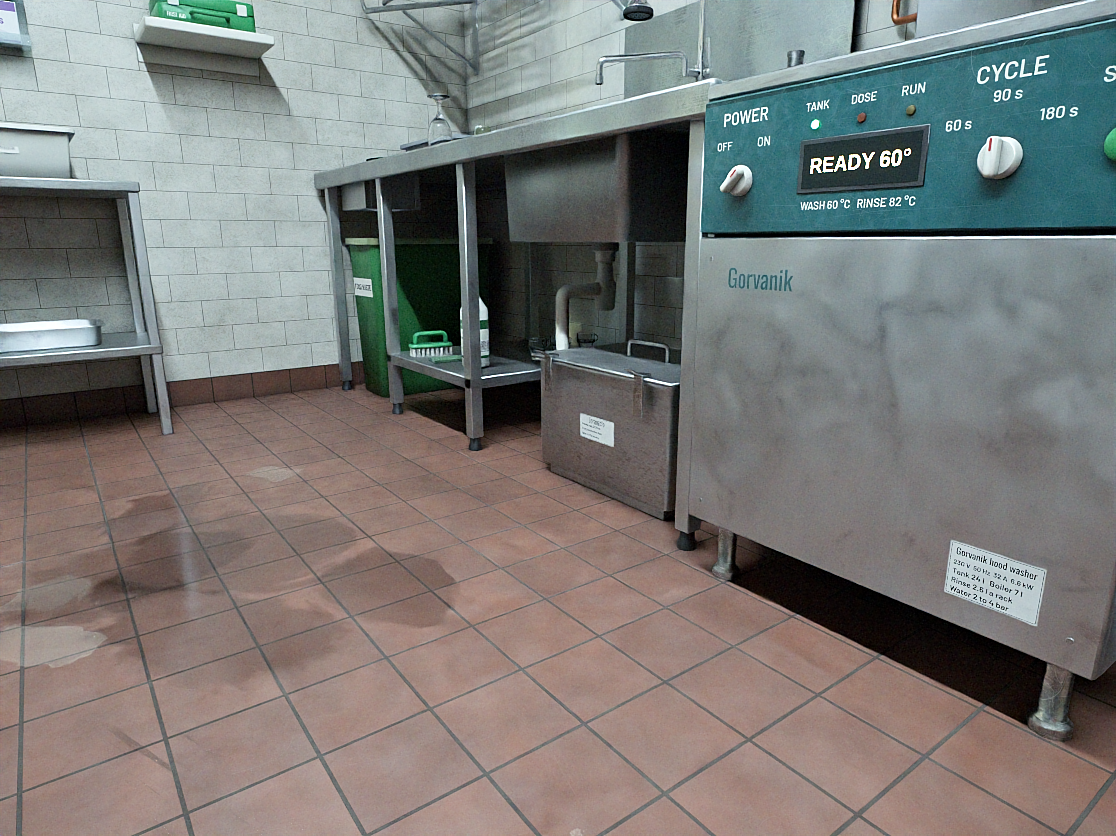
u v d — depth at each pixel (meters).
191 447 2.164
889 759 0.855
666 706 0.953
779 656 1.066
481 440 2.225
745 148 1.077
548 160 1.739
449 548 1.446
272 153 2.726
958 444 0.888
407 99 3.000
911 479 0.945
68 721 0.929
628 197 1.563
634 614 1.188
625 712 0.942
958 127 0.831
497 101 2.966
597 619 1.173
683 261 2.252
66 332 2.164
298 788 0.814
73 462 2.022
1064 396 0.787
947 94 0.835
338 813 0.778
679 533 1.514
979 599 0.895
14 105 2.247
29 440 2.249
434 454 2.082
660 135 1.575
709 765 0.846
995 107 0.797
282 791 0.809
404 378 2.858
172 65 2.475
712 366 1.200
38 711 0.949
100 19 2.334
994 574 0.876
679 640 1.110
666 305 2.342
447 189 3.121
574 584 1.292
